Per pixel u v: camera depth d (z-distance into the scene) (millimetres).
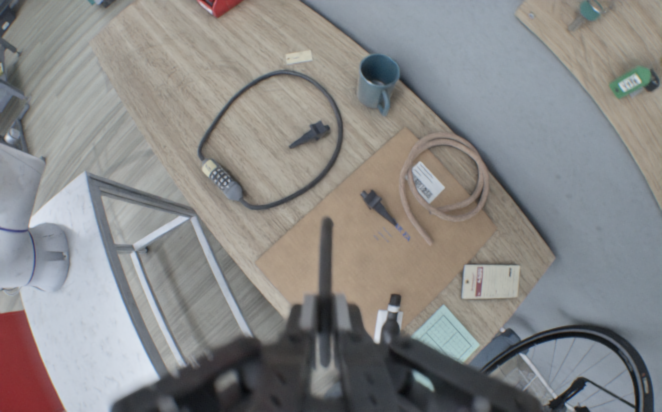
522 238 563
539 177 479
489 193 575
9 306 1362
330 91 601
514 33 313
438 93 565
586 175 369
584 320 618
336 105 589
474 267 546
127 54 621
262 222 565
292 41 619
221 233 561
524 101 390
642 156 241
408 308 541
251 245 559
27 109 1576
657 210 265
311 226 560
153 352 589
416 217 564
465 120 558
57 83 1600
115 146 1521
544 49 291
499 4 295
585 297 561
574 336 623
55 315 562
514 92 395
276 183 575
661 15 120
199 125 591
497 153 545
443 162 583
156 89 604
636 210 305
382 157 579
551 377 1175
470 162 584
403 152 580
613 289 446
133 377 549
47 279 519
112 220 1462
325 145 585
